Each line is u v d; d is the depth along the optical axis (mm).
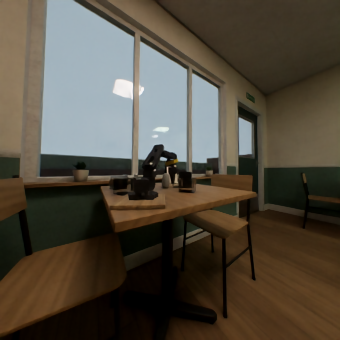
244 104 2175
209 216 1033
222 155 1864
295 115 2327
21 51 712
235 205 1939
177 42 1361
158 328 606
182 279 928
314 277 952
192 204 407
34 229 724
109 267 487
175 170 692
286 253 1227
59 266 491
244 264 1080
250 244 929
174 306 705
